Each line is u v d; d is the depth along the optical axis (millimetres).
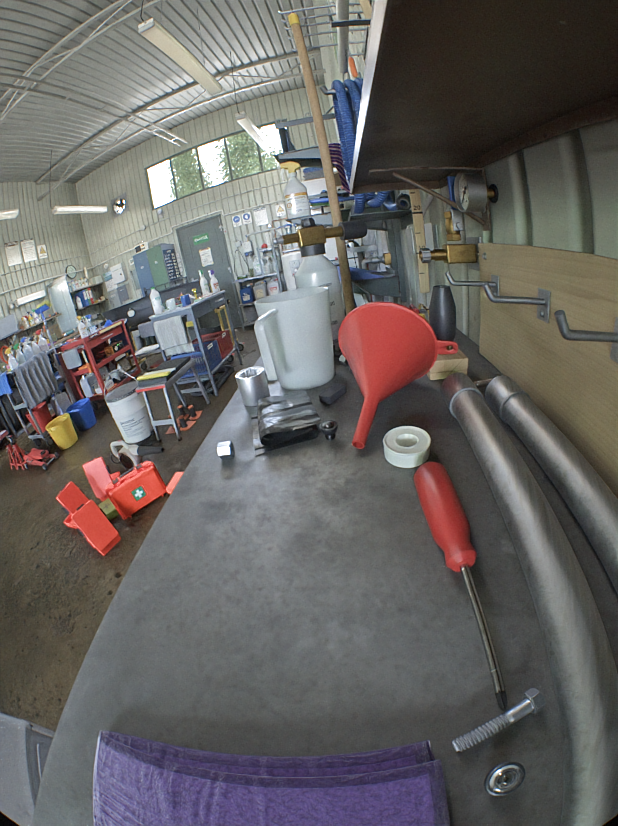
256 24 1472
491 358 434
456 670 116
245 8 1168
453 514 190
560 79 73
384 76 126
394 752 78
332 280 542
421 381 428
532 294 283
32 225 3210
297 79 2882
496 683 95
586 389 211
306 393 415
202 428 2218
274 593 187
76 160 3138
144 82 1991
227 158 3883
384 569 190
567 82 72
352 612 166
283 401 399
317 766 77
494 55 76
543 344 280
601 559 127
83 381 2943
